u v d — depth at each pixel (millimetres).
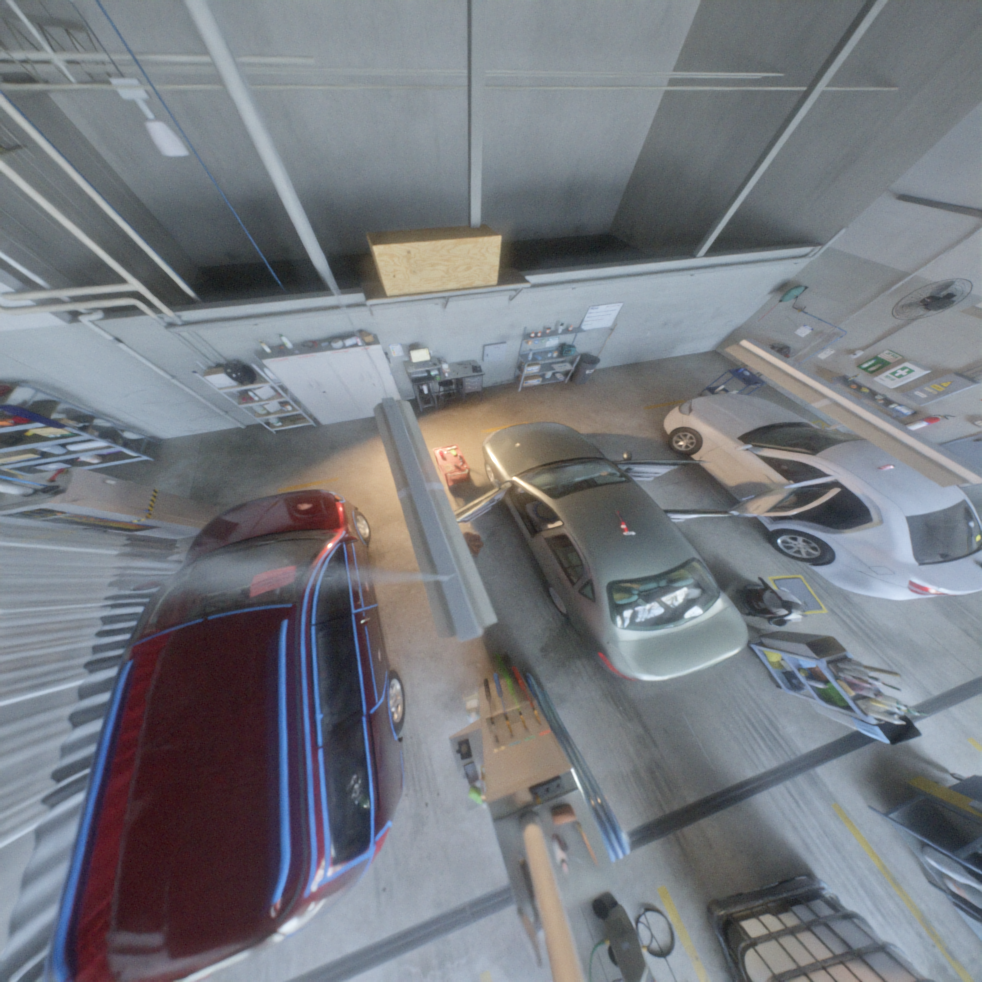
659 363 6855
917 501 3153
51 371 3718
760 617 3682
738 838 2620
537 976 2214
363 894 2427
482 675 3308
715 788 2801
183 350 3888
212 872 1498
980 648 3502
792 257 5006
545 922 1094
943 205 3860
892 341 4668
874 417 2209
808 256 5077
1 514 2595
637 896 2432
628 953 2077
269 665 2022
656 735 3021
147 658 2047
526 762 1826
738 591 3760
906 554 3112
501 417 5753
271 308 3661
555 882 1234
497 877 2483
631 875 2495
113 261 2826
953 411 4376
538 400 6057
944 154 3762
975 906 2316
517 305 4533
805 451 3688
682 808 2724
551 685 3259
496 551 4158
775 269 5173
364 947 2282
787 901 2354
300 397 4777
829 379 5498
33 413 3599
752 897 2433
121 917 1420
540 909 1146
